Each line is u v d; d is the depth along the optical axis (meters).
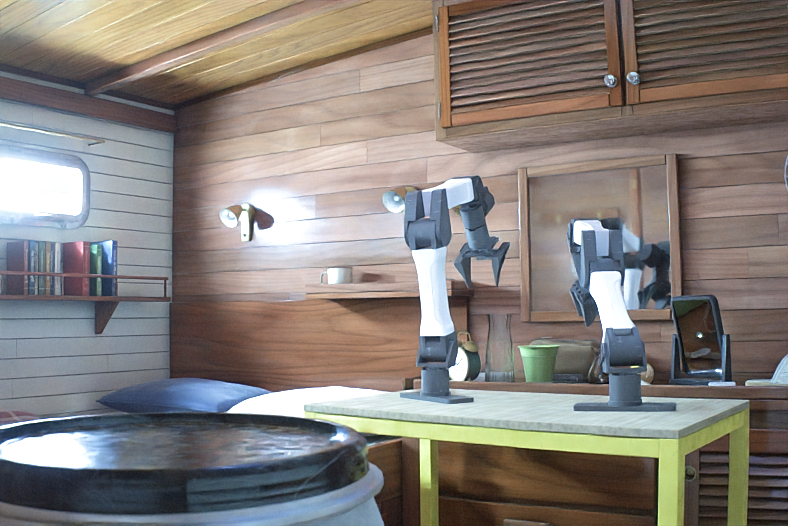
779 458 1.769
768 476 1.784
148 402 2.888
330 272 2.916
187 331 3.410
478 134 2.474
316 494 0.726
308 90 3.150
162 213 3.468
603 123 2.309
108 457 0.777
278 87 3.231
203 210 3.417
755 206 2.275
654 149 2.443
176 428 0.990
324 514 0.714
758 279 2.263
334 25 2.792
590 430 1.418
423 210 1.921
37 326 2.920
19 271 2.680
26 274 2.703
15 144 2.864
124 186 3.298
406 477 2.306
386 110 2.959
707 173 2.354
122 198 3.287
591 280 1.819
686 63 2.127
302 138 3.155
